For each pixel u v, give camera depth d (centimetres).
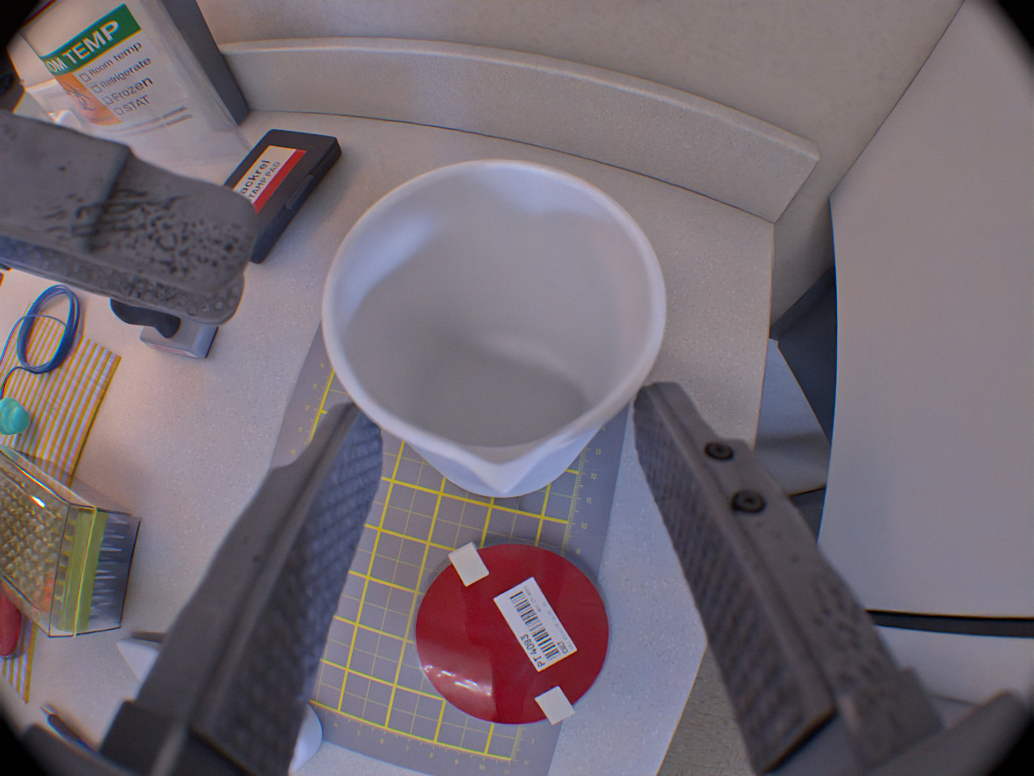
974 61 10.3
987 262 10.9
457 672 18.0
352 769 17.3
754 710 5.1
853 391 19.4
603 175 29.6
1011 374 9.2
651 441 11.0
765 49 19.1
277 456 22.7
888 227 18.4
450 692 17.6
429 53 24.7
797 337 38.9
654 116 24.6
